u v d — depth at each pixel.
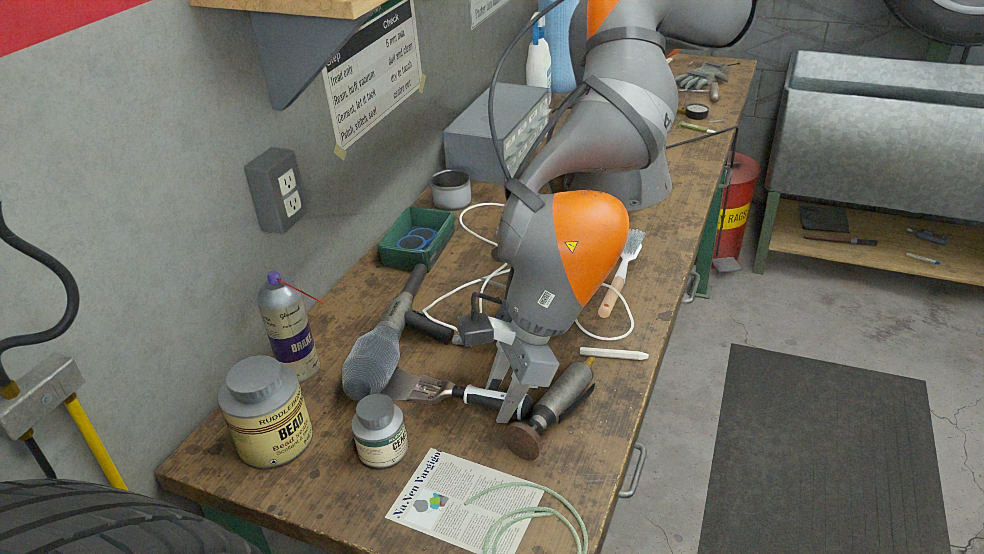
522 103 1.737
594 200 0.905
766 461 2.051
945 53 2.527
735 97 1.996
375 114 1.406
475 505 0.952
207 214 1.037
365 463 1.010
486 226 1.511
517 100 1.753
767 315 2.587
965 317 2.531
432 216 1.486
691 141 1.782
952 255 2.606
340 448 1.042
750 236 3.001
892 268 2.567
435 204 1.576
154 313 0.980
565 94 2.066
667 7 0.961
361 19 0.971
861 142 2.354
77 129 0.820
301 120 1.197
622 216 0.904
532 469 0.997
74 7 0.789
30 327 0.813
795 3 2.696
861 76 2.601
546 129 0.930
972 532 1.856
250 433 0.971
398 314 1.210
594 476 0.982
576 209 0.896
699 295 2.689
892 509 1.907
